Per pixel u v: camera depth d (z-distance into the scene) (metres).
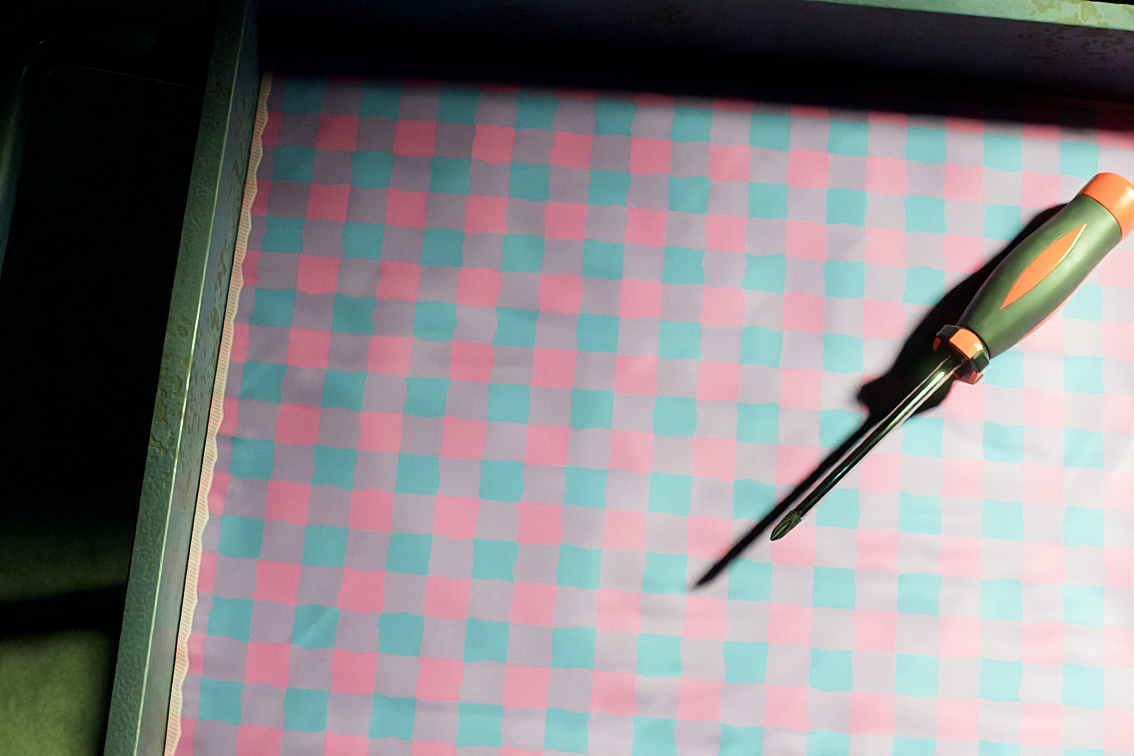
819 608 0.866
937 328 0.911
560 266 0.918
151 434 0.831
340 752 0.842
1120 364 0.906
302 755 0.841
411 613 0.863
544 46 0.956
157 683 0.820
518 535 0.875
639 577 0.870
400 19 0.945
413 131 0.940
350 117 0.942
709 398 0.898
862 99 0.950
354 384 0.897
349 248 0.919
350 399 0.895
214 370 0.896
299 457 0.885
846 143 0.942
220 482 0.880
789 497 0.883
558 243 0.922
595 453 0.888
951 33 0.920
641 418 0.894
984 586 0.870
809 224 0.927
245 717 0.846
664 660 0.857
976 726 0.849
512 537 0.875
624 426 0.893
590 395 0.897
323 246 0.920
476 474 0.884
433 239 0.922
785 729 0.848
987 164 0.939
